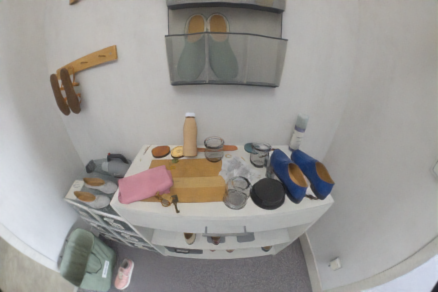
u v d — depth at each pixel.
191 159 0.594
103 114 0.599
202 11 0.377
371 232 0.302
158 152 0.618
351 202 0.482
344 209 0.520
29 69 0.264
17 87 0.213
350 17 0.311
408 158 0.200
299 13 0.361
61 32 0.315
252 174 0.527
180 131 0.660
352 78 0.478
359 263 0.286
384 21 0.169
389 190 0.272
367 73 0.375
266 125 0.643
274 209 0.399
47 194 0.434
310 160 0.488
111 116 0.608
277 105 0.587
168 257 0.788
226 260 0.793
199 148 0.654
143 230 0.563
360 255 0.305
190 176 0.515
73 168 0.700
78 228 0.567
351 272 0.302
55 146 0.546
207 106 0.595
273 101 0.578
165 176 0.475
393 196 0.245
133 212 0.401
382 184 0.316
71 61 0.421
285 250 0.813
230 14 0.385
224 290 0.603
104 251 0.595
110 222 0.542
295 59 0.472
